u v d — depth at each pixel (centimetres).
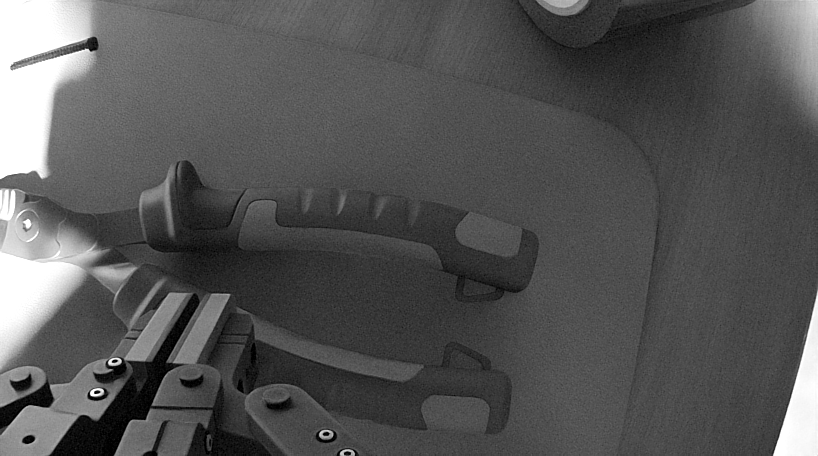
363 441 20.5
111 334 19.9
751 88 25.6
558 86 24.1
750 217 24.3
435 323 21.6
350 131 22.4
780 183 24.9
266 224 19.1
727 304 23.4
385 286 21.6
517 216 22.7
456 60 23.8
